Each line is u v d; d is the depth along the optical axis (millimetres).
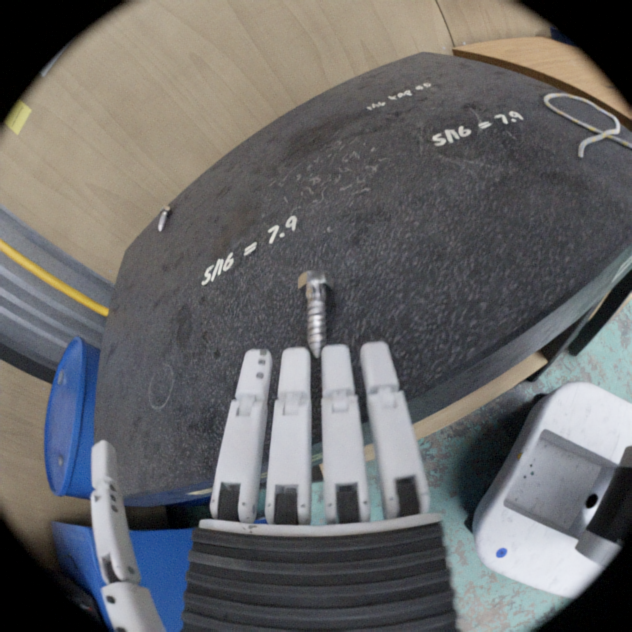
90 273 817
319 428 180
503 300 156
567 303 140
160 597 369
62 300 835
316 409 187
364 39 407
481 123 229
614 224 123
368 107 343
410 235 211
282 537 62
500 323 152
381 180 255
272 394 208
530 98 211
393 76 379
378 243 222
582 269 132
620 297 406
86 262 628
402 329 183
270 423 198
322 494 1010
